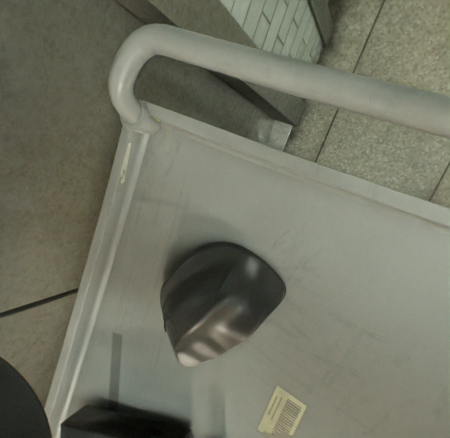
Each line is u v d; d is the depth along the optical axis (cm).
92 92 42.0
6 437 9.3
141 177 37.6
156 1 36.2
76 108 40.9
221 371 35.9
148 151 36.9
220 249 33.6
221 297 31.3
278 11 63.5
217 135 31.2
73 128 41.7
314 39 86.4
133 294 39.5
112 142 48.1
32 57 34.5
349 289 30.1
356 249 29.6
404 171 90.5
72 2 35.9
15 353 48.7
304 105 97.8
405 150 90.0
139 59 29.2
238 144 30.5
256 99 75.4
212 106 67.5
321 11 79.8
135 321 39.7
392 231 28.4
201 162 34.6
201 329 31.9
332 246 30.3
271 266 32.7
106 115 45.2
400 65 88.9
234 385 35.4
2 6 31.2
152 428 37.0
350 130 94.6
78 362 43.5
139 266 38.8
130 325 40.0
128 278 39.6
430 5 85.8
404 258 28.2
